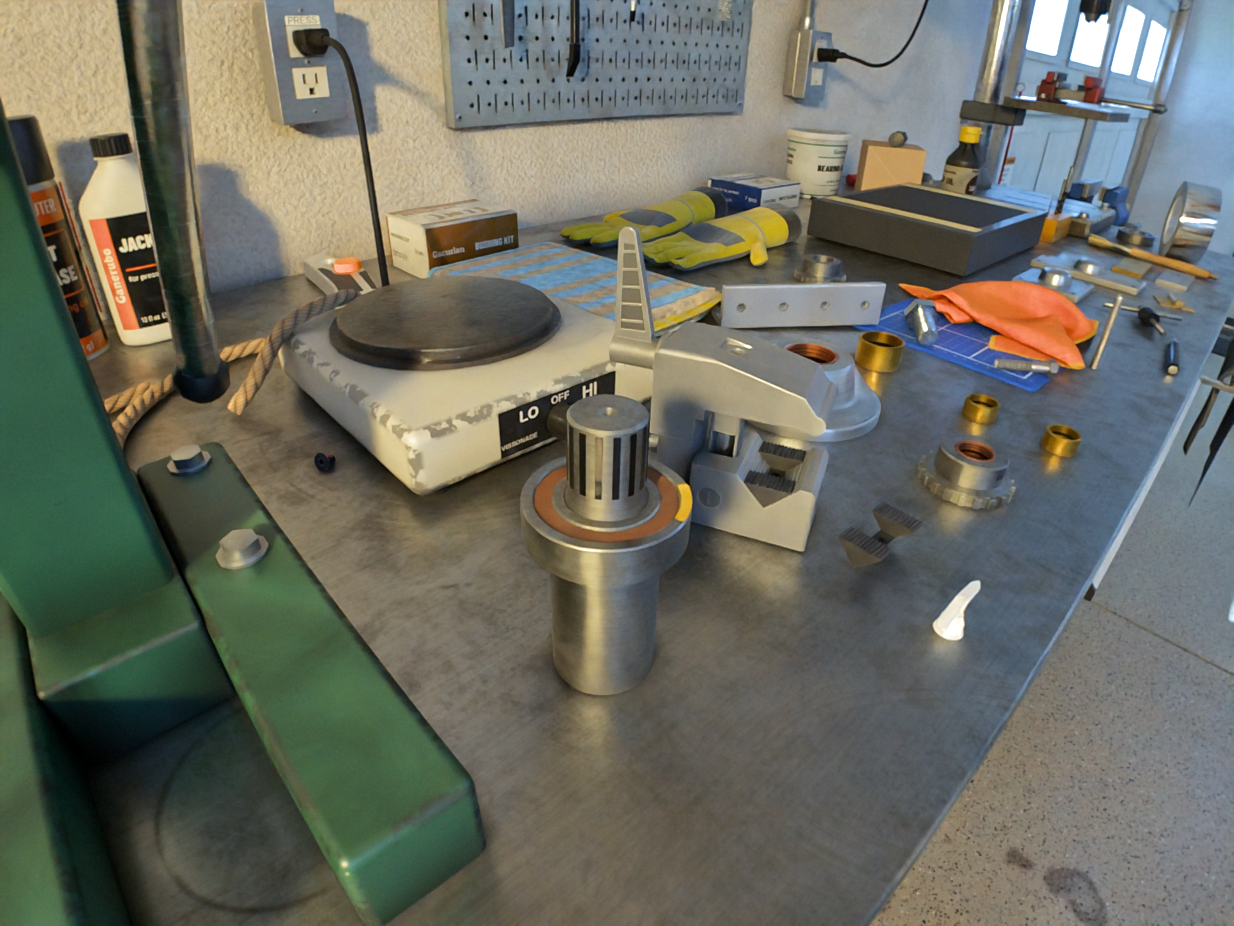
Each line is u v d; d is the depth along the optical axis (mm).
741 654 289
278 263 729
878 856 212
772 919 196
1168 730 1243
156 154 182
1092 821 1088
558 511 232
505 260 714
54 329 182
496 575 328
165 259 215
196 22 575
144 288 542
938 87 1577
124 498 223
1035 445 447
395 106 743
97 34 525
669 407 338
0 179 155
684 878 207
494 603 312
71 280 507
